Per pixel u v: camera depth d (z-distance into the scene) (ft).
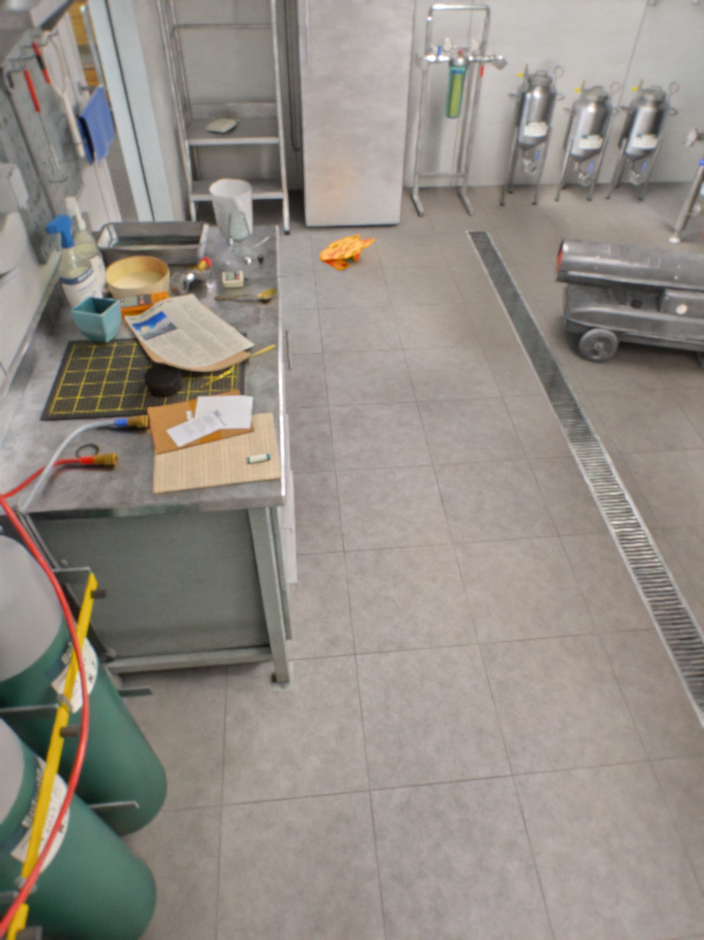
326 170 12.101
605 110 12.818
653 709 6.096
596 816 5.426
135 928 4.572
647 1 12.440
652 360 10.086
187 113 12.539
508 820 5.395
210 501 4.029
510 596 6.964
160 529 4.524
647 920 4.907
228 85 12.799
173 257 6.018
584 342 9.809
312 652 6.457
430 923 4.876
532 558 7.329
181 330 5.283
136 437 4.400
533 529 7.630
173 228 6.292
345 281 11.633
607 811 5.455
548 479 8.215
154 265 5.900
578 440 8.749
